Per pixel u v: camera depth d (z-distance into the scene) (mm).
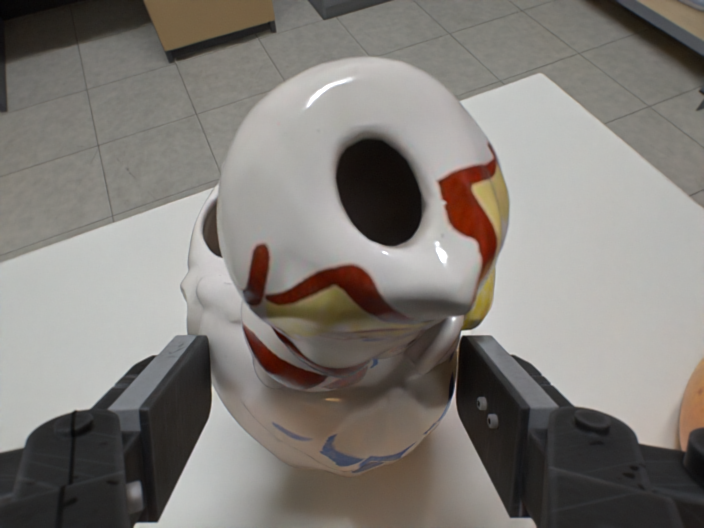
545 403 78
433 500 144
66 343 181
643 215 201
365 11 1694
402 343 63
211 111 1419
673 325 172
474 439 101
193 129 1376
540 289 183
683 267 185
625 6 1460
